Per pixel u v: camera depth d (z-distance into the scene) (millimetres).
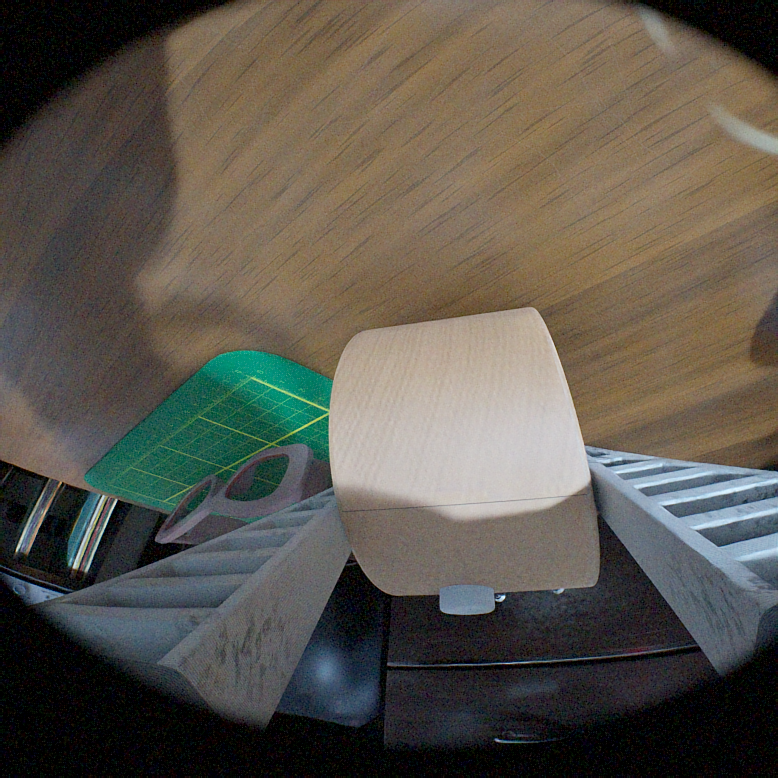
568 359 169
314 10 78
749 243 124
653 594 306
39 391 192
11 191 109
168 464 244
